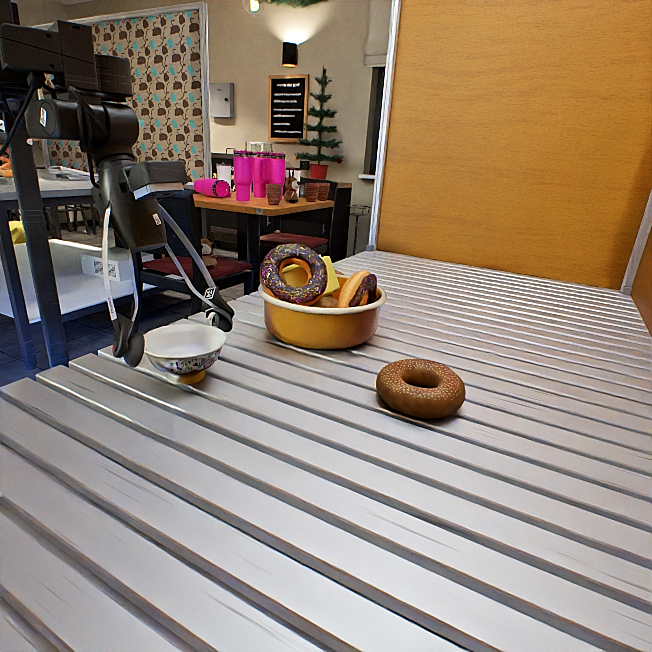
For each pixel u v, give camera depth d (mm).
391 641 245
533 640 249
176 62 2566
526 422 472
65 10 4699
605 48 936
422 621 264
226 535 308
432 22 1083
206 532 309
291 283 660
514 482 385
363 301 672
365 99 3569
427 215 1240
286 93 3850
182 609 255
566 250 1096
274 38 3753
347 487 372
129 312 2714
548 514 345
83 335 2345
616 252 1045
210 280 568
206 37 2419
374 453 406
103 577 277
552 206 1081
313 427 440
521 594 277
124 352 461
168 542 304
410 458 402
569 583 286
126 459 378
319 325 588
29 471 354
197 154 2706
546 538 322
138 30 2617
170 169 454
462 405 498
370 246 1312
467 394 523
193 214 1756
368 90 3536
